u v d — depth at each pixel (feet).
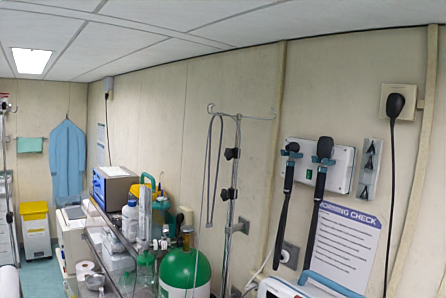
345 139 2.384
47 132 9.720
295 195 2.836
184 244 3.649
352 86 2.306
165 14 2.301
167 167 5.048
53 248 10.019
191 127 4.367
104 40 3.325
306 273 1.857
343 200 2.409
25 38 3.085
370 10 1.736
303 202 2.758
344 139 2.391
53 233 10.353
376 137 2.157
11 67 5.939
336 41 2.396
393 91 1.916
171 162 4.920
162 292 3.523
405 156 1.971
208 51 3.770
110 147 7.937
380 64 2.092
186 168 4.519
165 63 5.133
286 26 2.384
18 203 9.334
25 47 3.633
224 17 2.300
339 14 1.919
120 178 5.519
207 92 4.006
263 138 3.172
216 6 2.052
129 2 2.020
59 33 2.932
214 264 3.993
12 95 8.679
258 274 3.190
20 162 9.217
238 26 2.531
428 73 1.755
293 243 2.861
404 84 1.852
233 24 2.482
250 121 3.330
